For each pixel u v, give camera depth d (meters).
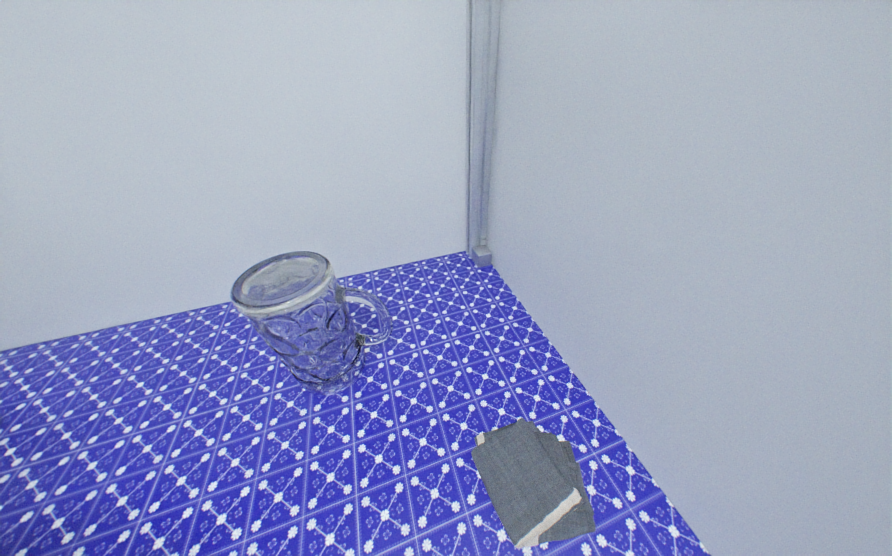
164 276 0.495
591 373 0.384
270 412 0.388
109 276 0.466
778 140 0.163
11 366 0.456
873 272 0.142
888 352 0.143
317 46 0.378
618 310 0.311
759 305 0.189
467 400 0.396
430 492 0.314
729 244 0.198
